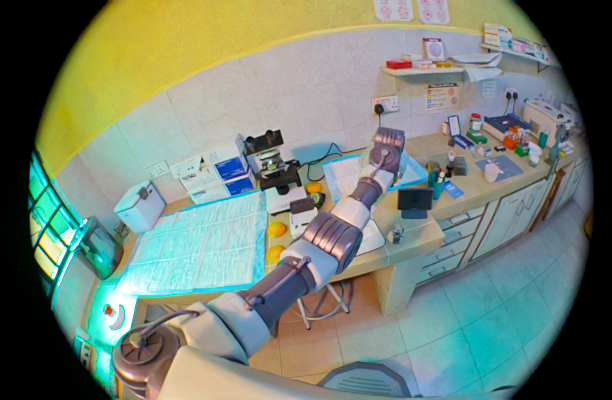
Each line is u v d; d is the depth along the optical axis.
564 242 1.031
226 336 0.189
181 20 0.641
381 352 1.089
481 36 0.773
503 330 0.877
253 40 0.784
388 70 0.849
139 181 1.109
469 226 0.969
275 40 0.800
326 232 0.380
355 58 0.885
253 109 0.988
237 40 0.769
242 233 0.888
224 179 1.073
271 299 0.265
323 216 0.405
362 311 1.338
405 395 0.698
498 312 0.987
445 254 1.105
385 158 0.456
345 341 1.203
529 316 0.834
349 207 0.419
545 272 0.983
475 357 0.841
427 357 0.972
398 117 1.106
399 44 0.844
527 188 0.878
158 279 0.770
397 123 1.129
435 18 0.743
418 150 1.075
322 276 0.320
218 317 0.200
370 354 1.097
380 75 0.948
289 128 1.080
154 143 0.987
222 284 0.709
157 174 1.091
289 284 0.291
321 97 0.997
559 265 0.934
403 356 1.028
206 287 0.710
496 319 0.959
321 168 1.129
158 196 1.153
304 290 0.310
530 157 0.755
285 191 0.896
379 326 1.226
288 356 1.187
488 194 0.755
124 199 0.993
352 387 0.794
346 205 0.422
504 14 0.633
